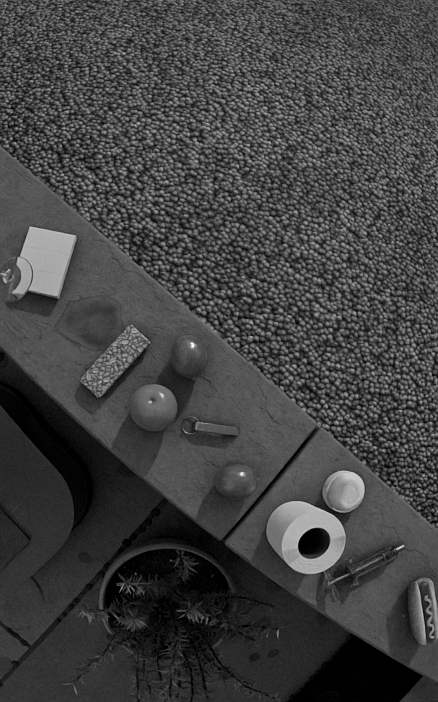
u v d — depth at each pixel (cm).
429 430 133.5
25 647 116.1
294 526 68.4
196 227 128.4
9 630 115.7
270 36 140.9
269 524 75.8
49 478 96.0
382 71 147.1
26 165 122.4
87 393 74.8
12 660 114.6
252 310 128.4
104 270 77.3
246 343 127.2
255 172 133.2
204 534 129.3
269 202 132.8
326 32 145.4
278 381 127.5
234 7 140.5
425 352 135.9
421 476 131.6
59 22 129.1
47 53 127.1
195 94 133.3
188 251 127.3
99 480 126.5
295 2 145.5
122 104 129.1
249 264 129.7
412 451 131.9
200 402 77.6
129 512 126.8
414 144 144.6
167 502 128.9
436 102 149.7
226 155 132.4
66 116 125.9
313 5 146.7
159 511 128.1
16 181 76.3
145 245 125.6
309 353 129.7
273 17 142.5
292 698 126.9
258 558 76.3
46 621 118.6
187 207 128.7
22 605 118.0
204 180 130.4
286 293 130.5
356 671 116.4
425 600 75.0
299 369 128.8
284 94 138.4
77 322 75.7
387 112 144.5
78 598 121.4
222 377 78.6
